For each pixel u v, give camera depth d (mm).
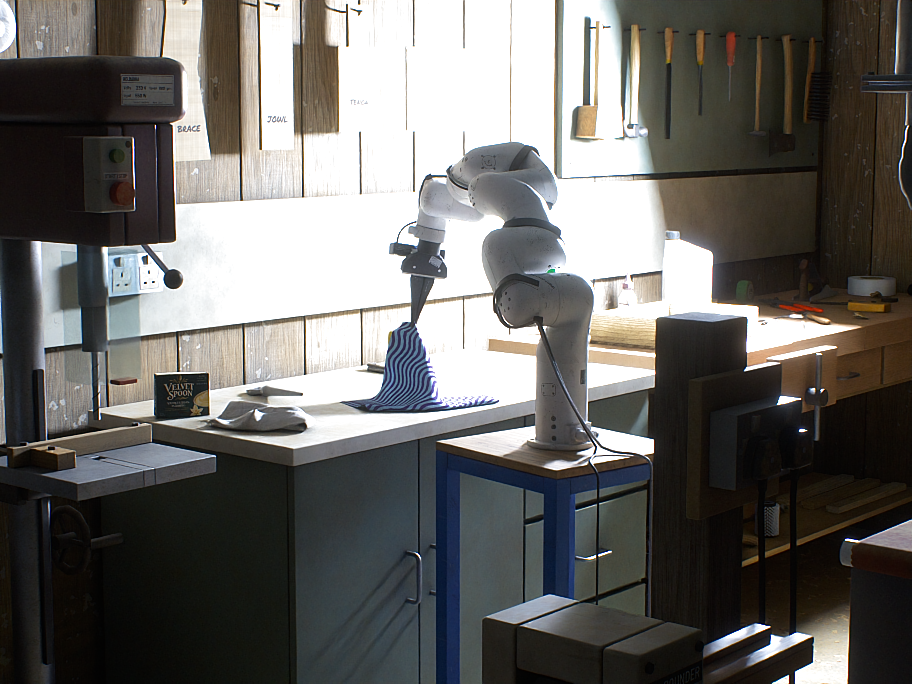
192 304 3719
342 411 3491
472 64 4400
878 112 5727
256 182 3859
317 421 3377
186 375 3420
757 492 1983
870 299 5433
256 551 3231
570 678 1416
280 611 3204
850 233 5843
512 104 4545
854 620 2097
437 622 3118
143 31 3573
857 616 2094
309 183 3988
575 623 1457
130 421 3413
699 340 1921
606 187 4878
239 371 3871
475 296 4498
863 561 2036
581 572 3887
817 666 4443
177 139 3598
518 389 3772
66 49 3428
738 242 5468
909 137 2415
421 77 4253
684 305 4645
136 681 3523
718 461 1883
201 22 3692
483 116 4457
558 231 3056
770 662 1637
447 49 4319
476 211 3519
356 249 4102
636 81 4855
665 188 5114
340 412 3480
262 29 3756
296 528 3160
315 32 3959
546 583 2866
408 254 3669
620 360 4214
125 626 3528
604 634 1426
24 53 3352
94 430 3568
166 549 3411
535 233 3024
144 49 3579
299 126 3947
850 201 5830
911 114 2404
